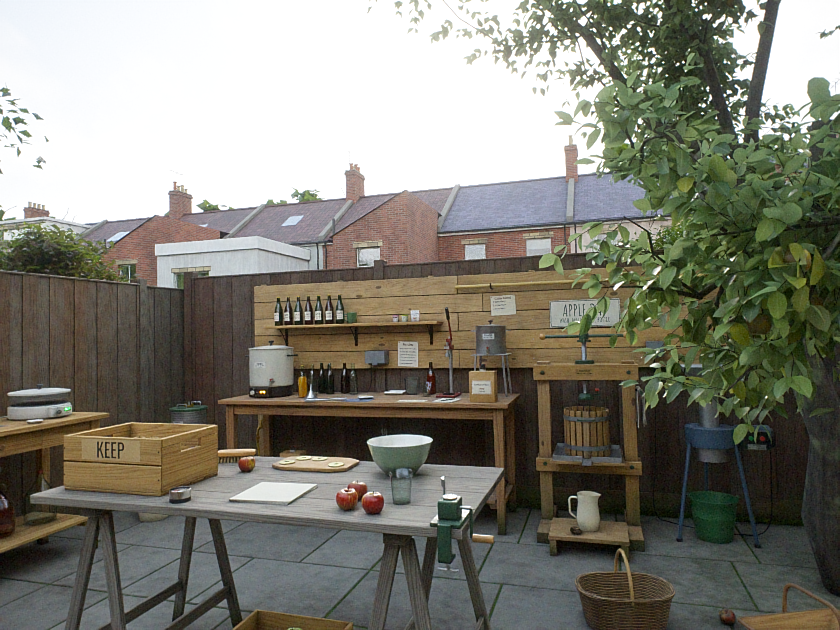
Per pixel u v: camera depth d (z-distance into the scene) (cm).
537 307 435.3
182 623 229.7
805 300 142.8
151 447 203.0
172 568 333.9
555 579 307.1
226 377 520.0
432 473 225.8
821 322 145.0
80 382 428.6
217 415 522.3
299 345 493.5
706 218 158.8
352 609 279.1
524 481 439.5
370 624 175.8
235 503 191.4
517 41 384.1
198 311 531.5
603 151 210.0
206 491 207.2
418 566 173.9
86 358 434.2
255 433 510.2
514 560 333.8
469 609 276.3
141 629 264.4
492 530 385.3
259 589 303.2
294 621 233.5
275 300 501.6
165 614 278.3
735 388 208.6
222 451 254.4
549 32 379.4
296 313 480.6
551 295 432.5
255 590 302.1
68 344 420.6
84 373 432.1
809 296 144.0
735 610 269.2
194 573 326.0
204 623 268.6
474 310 449.5
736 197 163.5
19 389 384.2
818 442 286.8
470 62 398.9
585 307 424.2
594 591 272.2
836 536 281.6
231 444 436.9
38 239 1003.2
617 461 356.1
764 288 145.2
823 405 284.9
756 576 304.8
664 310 409.1
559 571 317.2
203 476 223.1
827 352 201.8
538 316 434.9
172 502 192.8
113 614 203.7
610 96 191.2
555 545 338.5
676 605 275.5
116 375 461.3
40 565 342.8
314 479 220.9
